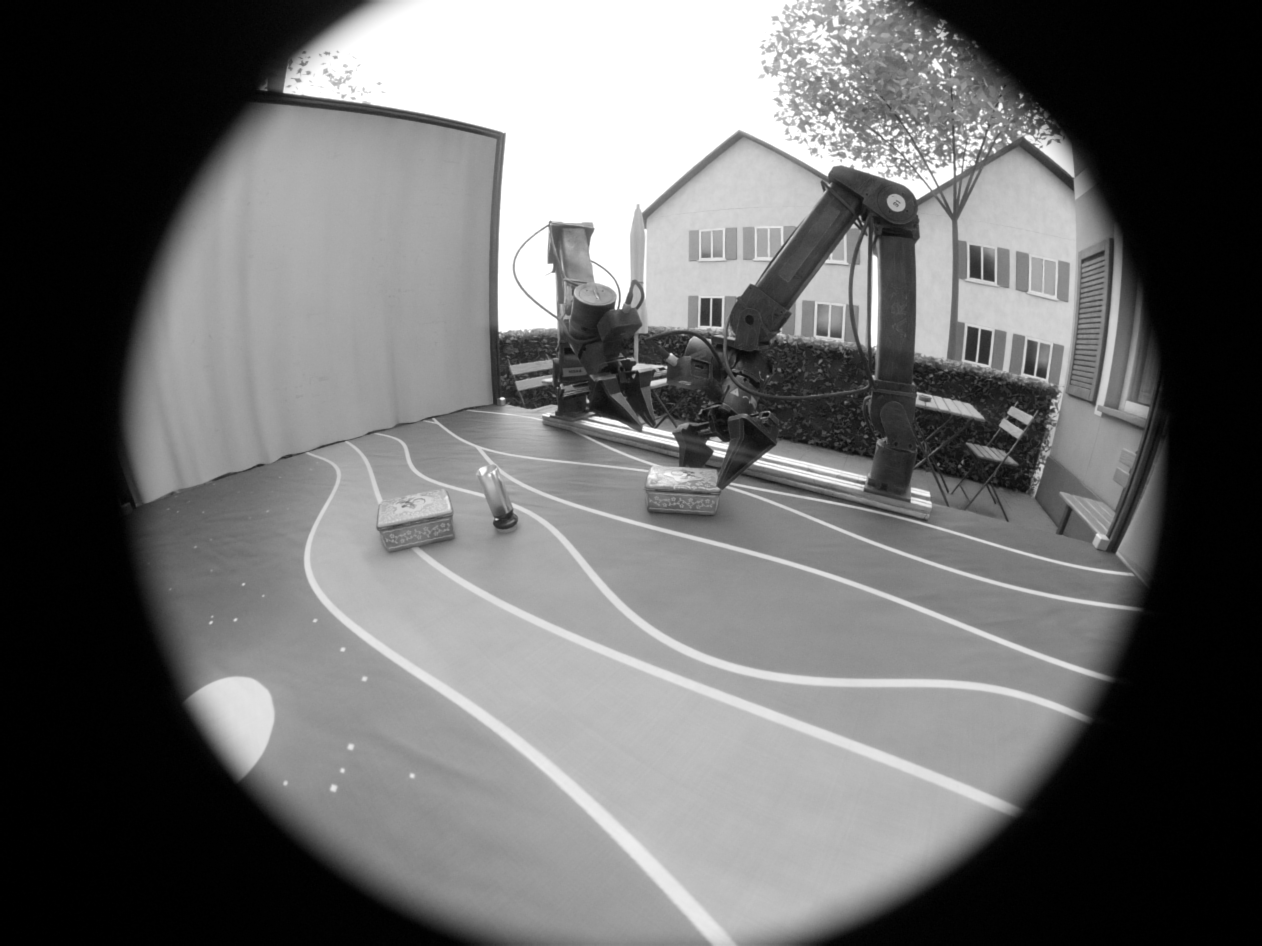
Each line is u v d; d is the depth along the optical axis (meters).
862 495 0.462
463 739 0.163
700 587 0.319
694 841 0.115
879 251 0.365
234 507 0.366
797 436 3.616
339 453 0.621
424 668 0.209
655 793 0.143
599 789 0.144
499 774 0.145
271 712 0.131
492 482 0.373
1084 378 1.506
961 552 0.329
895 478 0.425
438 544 0.363
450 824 0.110
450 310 0.874
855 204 0.356
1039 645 0.177
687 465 0.514
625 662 0.237
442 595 0.288
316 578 0.273
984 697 0.156
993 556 0.309
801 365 3.409
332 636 0.213
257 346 0.488
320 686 0.166
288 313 0.532
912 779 0.122
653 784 0.148
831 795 0.128
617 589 0.316
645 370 0.521
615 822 0.126
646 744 0.174
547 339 3.631
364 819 0.097
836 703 0.189
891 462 0.424
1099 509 1.066
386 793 0.115
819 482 0.495
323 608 0.239
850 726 0.169
